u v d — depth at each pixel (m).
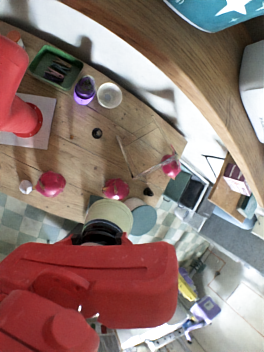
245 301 1.674
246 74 0.113
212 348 1.496
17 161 0.432
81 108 0.480
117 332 1.550
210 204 1.393
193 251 2.732
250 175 0.191
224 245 1.523
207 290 2.446
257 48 0.100
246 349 1.045
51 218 1.395
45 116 0.428
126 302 0.071
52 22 0.278
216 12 0.062
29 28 0.318
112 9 0.063
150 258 0.112
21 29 0.327
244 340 1.193
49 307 0.053
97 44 0.340
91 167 0.547
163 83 0.404
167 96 0.464
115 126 0.545
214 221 1.812
